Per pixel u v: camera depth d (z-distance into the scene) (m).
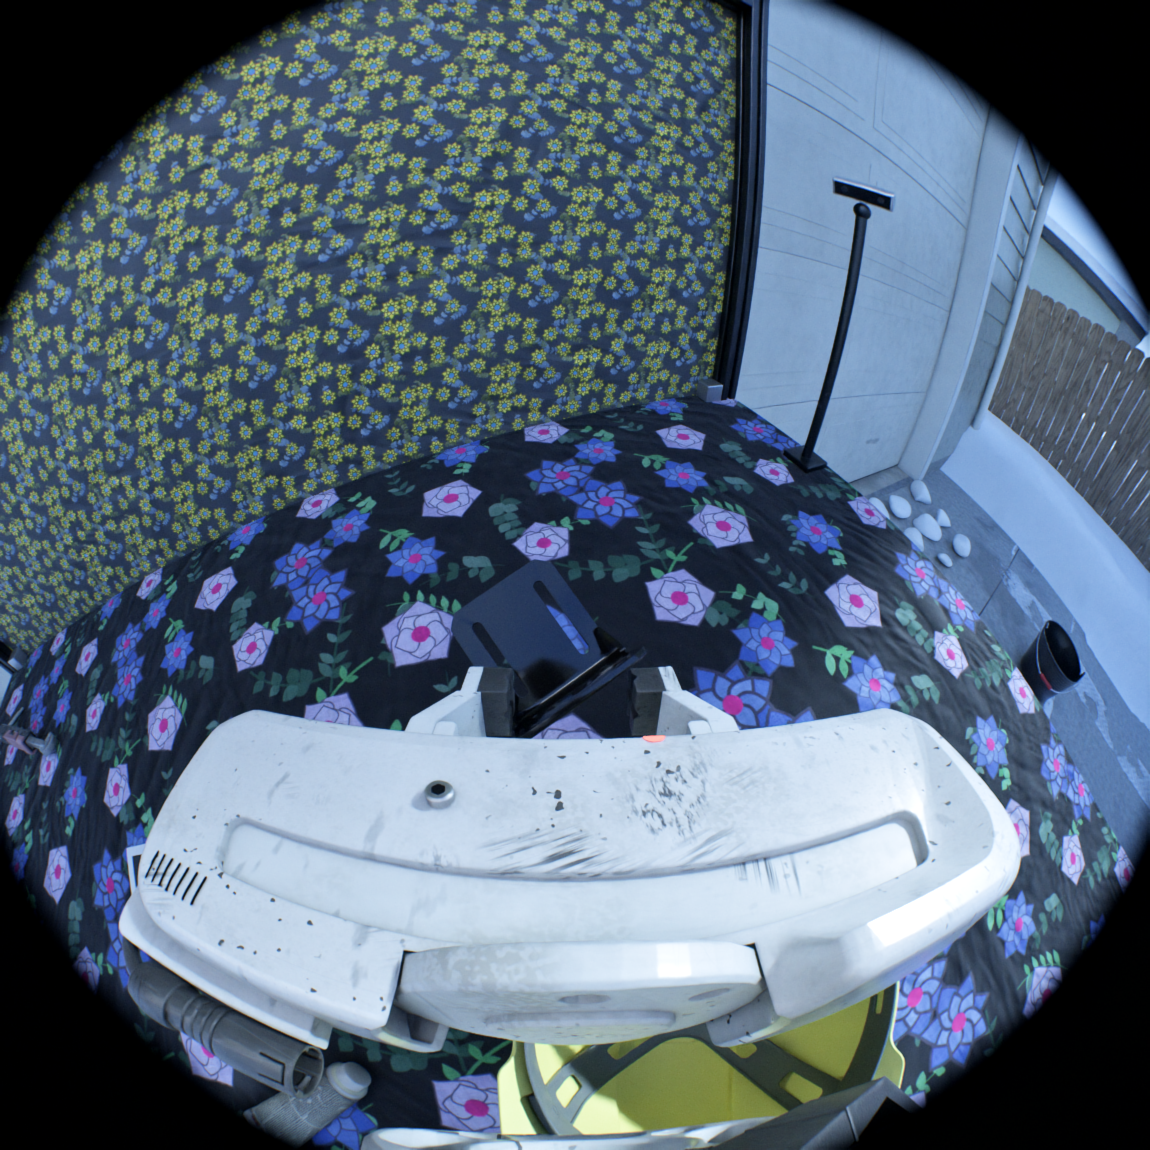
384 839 0.064
